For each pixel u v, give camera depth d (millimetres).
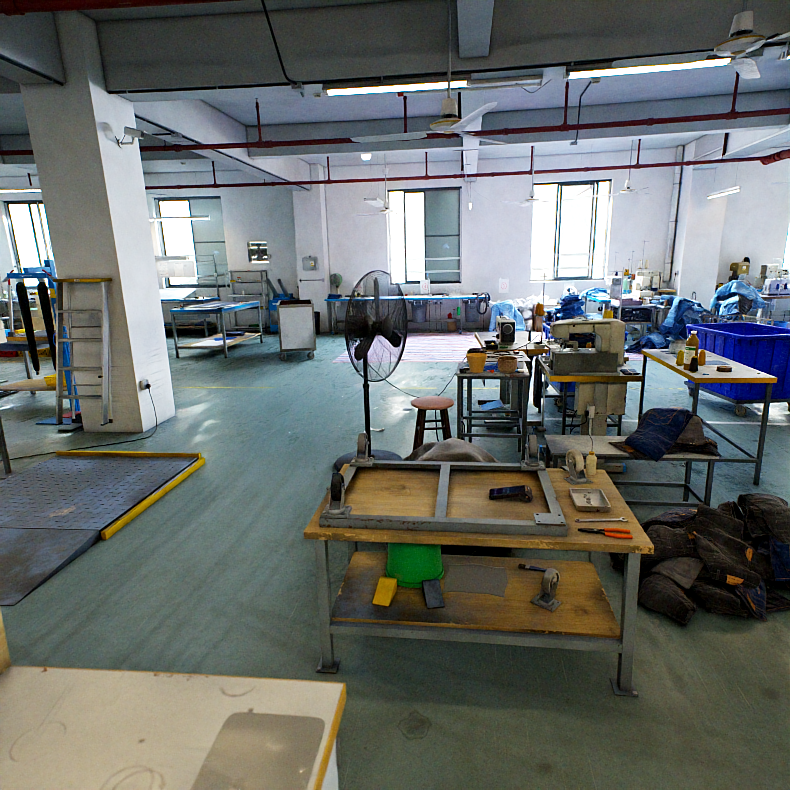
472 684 2102
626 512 2087
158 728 836
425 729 1913
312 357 9055
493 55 4406
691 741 1858
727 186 10466
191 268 12703
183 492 3916
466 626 2110
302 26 4524
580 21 4285
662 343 8729
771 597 2585
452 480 2417
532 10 4305
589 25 4284
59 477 4101
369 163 11631
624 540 1886
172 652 2323
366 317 4035
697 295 10976
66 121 4716
